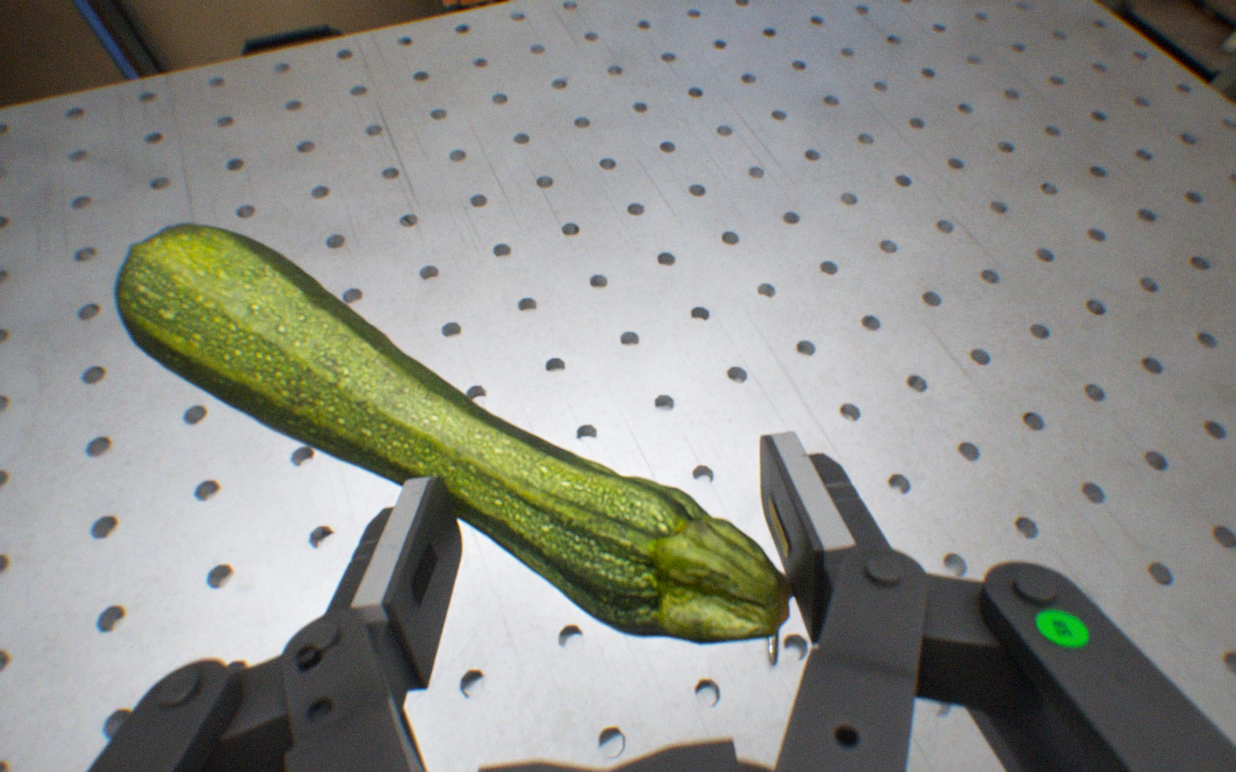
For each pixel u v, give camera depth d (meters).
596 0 0.572
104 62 1.145
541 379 0.380
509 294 0.409
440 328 0.395
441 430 0.138
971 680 0.089
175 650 0.300
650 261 0.428
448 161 0.466
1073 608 0.082
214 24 1.165
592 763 0.285
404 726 0.101
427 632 0.114
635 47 0.541
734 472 0.356
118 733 0.084
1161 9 1.789
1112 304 0.426
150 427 0.355
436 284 0.411
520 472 0.136
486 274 0.417
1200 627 0.325
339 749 0.072
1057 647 0.078
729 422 0.371
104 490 0.336
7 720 0.284
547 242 0.432
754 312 0.411
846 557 0.095
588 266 0.423
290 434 0.144
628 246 0.433
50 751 0.279
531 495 0.131
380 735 0.073
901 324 0.411
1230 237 0.461
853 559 0.094
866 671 0.073
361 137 0.474
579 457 0.145
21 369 0.369
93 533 0.327
